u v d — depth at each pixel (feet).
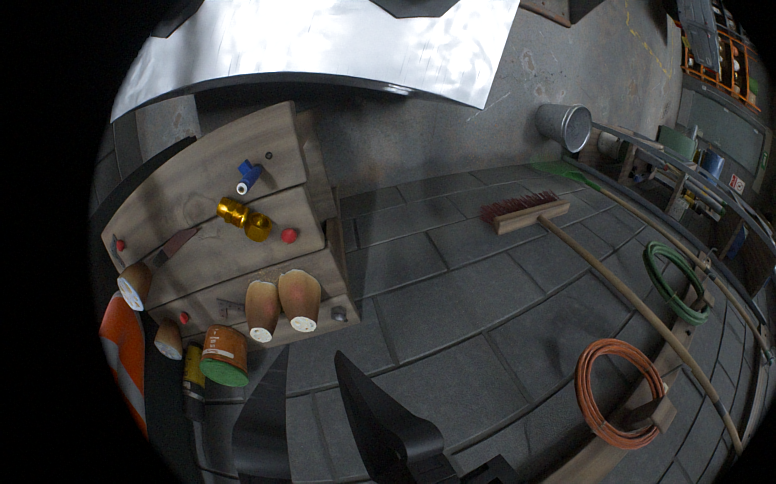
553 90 3.466
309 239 0.969
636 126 5.540
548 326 1.526
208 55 0.370
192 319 0.742
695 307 1.125
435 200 2.975
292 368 1.168
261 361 1.143
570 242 1.895
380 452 0.248
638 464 0.522
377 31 0.842
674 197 2.505
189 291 0.672
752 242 1.502
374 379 1.211
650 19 2.594
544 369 1.262
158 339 0.402
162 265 0.486
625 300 1.647
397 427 0.224
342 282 1.223
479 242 2.299
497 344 1.436
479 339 1.467
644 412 0.638
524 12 2.243
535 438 0.898
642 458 0.545
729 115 3.441
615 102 4.374
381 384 1.189
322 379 1.154
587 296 1.725
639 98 4.734
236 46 0.468
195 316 0.752
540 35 2.614
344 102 2.302
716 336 1.024
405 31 0.903
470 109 3.125
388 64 1.004
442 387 1.197
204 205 0.577
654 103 5.328
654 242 1.721
